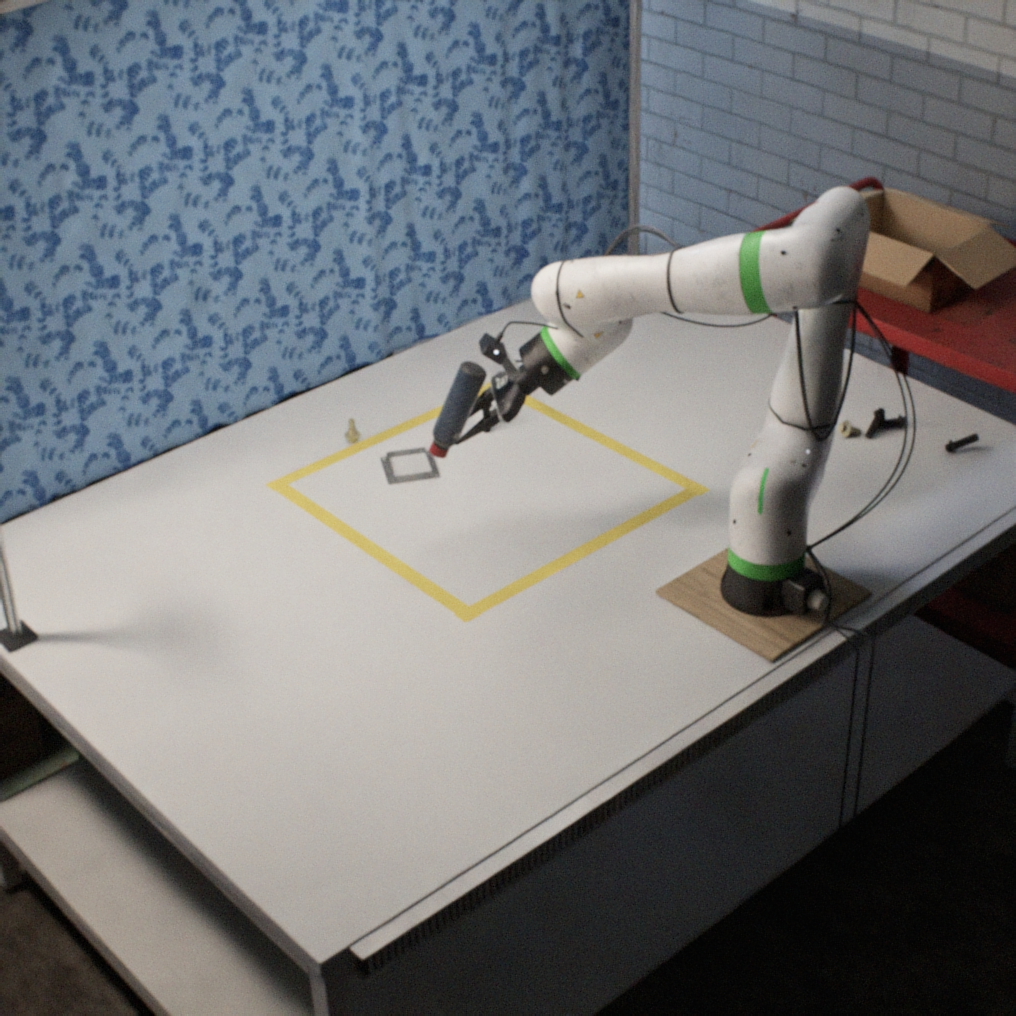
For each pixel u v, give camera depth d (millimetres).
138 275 3248
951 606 4057
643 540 3168
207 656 2880
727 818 3365
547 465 3389
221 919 3135
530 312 3953
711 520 3223
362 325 3697
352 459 3413
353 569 3094
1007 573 3978
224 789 2602
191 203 3275
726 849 3292
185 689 2806
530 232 3942
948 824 3685
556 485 3328
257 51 3244
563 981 3014
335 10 3336
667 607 2994
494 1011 2956
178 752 2673
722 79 4742
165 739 2699
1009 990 3284
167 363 3370
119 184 3140
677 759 2692
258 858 2477
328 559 3121
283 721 2738
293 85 3328
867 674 3741
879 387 3652
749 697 2791
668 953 3069
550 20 3738
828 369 2928
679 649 2894
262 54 3255
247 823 2539
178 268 3298
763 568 2915
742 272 2674
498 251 3889
